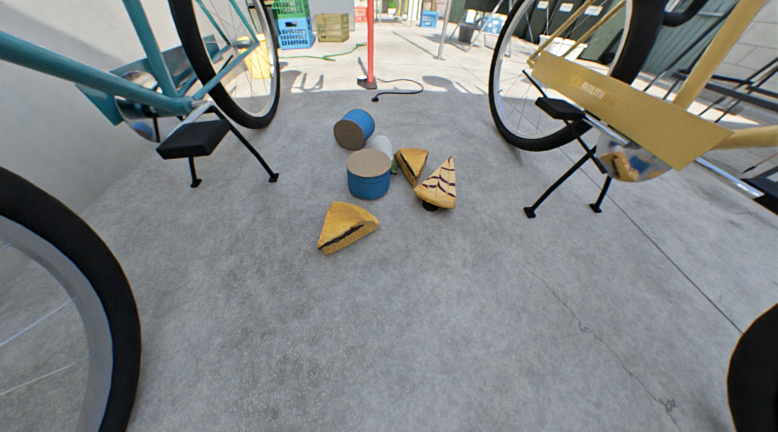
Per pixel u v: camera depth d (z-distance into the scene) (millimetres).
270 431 281
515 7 696
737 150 1076
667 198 694
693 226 598
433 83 1351
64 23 485
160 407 284
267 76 1391
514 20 726
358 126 694
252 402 304
